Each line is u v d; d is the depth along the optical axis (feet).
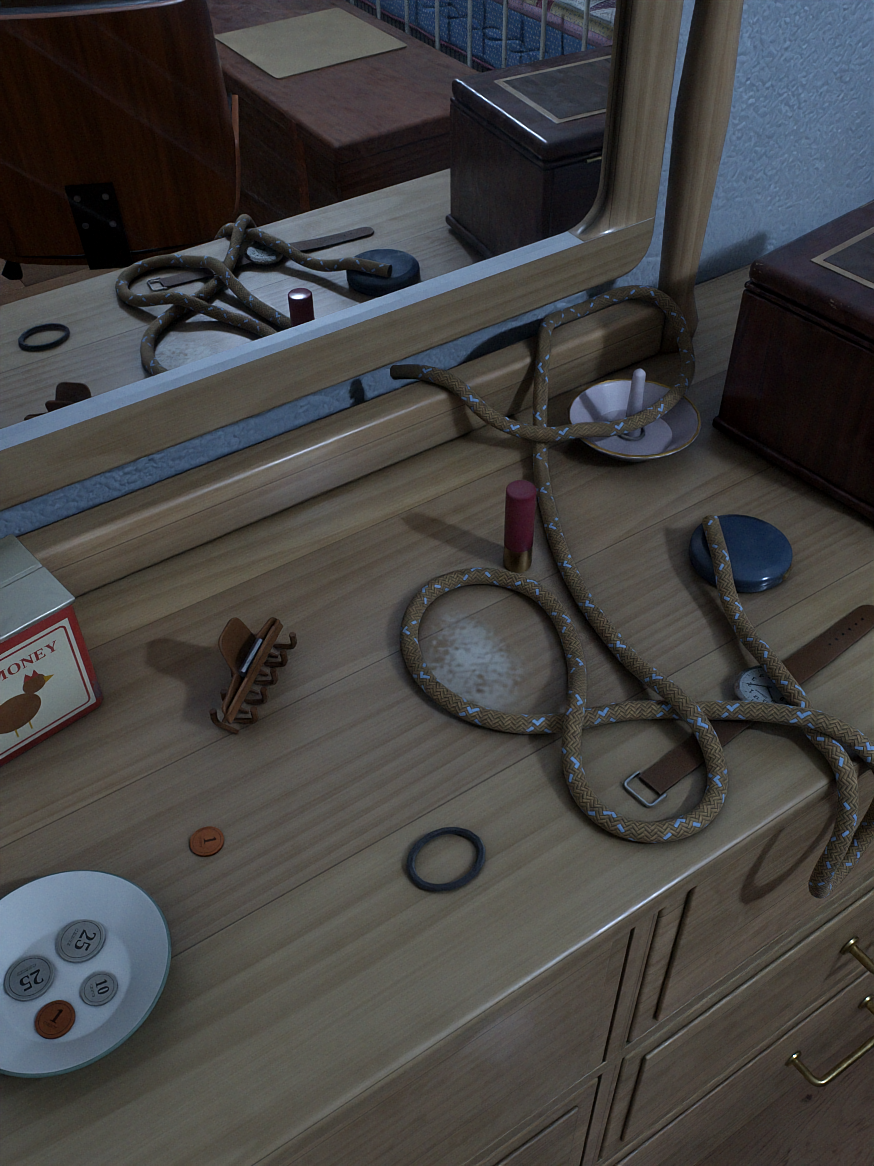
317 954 1.923
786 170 3.505
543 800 2.140
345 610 2.507
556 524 2.646
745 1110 3.924
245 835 2.094
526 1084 2.338
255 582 2.575
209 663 2.401
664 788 2.145
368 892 2.006
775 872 2.447
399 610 2.505
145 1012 1.770
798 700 2.219
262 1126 1.724
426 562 2.614
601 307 3.119
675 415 2.943
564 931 1.947
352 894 2.004
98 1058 1.722
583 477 2.827
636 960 2.318
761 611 2.486
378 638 2.445
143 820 2.121
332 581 2.574
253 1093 1.759
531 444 2.926
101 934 1.921
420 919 1.967
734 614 2.412
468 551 2.639
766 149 3.396
